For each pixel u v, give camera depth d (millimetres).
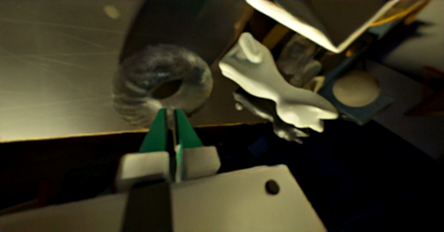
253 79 126
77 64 80
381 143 3071
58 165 1149
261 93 128
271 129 4269
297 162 3956
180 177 65
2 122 78
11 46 62
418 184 2283
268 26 156
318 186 3759
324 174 3596
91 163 1355
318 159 3688
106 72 92
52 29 65
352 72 442
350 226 2544
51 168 1129
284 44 205
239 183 56
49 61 72
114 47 85
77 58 78
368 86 406
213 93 184
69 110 94
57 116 93
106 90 100
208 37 119
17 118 81
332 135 3557
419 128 844
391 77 922
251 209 50
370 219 2373
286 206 55
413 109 789
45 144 967
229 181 55
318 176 3664
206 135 2620
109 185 1804
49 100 84
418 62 763
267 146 3860
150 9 82
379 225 2173
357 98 429
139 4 78
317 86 488
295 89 113
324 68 492
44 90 79
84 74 85
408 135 866
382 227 2114
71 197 1426
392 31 664
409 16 558
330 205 3489
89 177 1303
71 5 64
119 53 88
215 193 51
